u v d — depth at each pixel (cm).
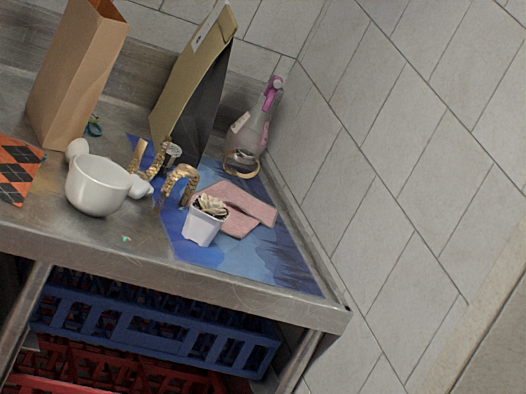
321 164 275.0
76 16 251.5
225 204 265.8
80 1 251.0
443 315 223.0
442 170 234.8
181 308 256.8
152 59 286.4
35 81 261.5
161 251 237.1
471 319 213.6
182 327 254.6
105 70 249.7
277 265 253.6
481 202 221.9
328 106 279.0
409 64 254.4
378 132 258.0
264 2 289.2
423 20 254.1
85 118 253.5
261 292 240.0
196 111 271.5
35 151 249.3
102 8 256.9
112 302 243.5
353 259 253.6
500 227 215.4
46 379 248.6
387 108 257.3
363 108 265.7
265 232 264.7
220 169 283.2
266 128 290.7
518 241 208.2
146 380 268.0
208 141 294.7
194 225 244.4
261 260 252.4
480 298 213.0
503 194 217.1
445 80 241.6
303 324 246.3
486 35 233.7
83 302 241.8
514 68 223.7
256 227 264.9
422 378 223.5
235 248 251.9
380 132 257.3
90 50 245.5
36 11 274.0
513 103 221.3
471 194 225.1
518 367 216.0
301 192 279.6
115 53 248.5
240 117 291.9
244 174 285.2
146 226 243.3
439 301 225.1
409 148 246.4
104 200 233.2
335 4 288.7
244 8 288.6
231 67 295.0
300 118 289.1
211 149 291.2
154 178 263.6
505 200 216.2
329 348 252.8
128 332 248.2
